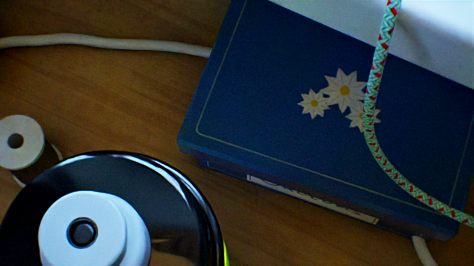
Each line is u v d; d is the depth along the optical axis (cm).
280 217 41.5
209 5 45.6
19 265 22.5
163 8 45.6
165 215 22.9
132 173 23.3
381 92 38.1
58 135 43.1
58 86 44.1
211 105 37.9
